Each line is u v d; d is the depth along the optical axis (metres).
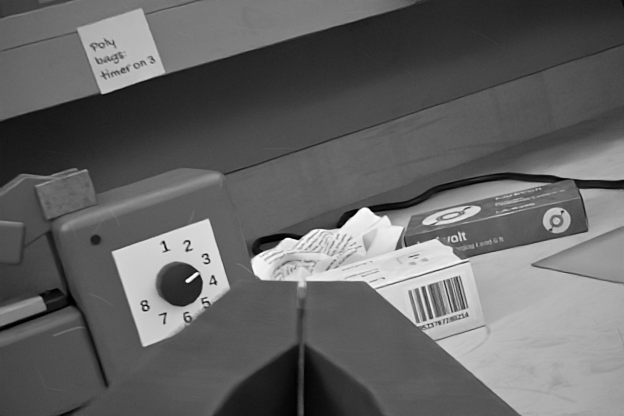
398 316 0.128
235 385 0.109
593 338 0.483
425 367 0.114
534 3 1.071
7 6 0.697
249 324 0.125
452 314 0.538
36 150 0.872
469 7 1.039
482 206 0.714
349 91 0.989
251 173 0.960
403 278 0.532
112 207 0.561
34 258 0.883
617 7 1.116
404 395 0.108
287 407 0.121
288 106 0.964
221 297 0.133
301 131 0.972
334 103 0.984
